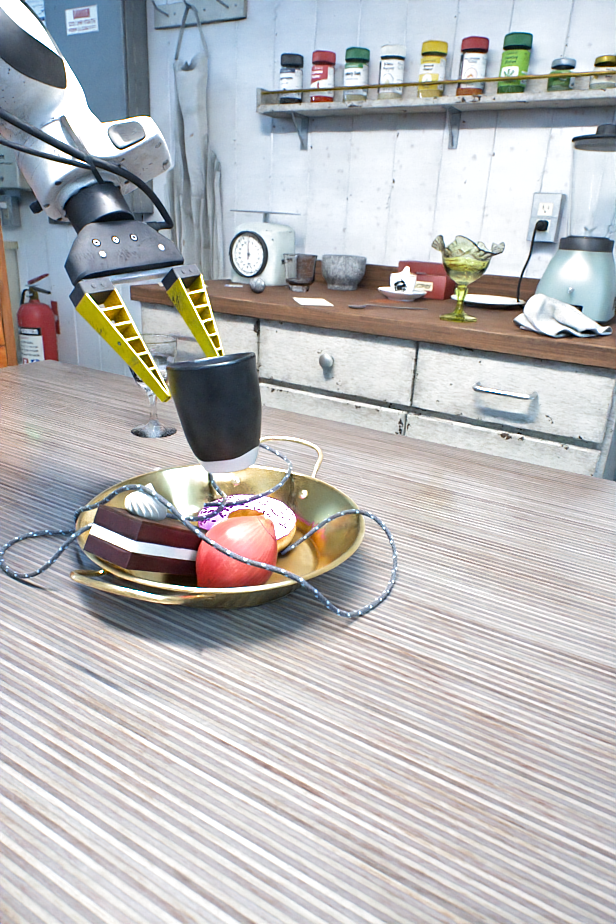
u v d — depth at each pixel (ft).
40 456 2.865
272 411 3.750
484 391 3.930
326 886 1.070
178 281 1.994
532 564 2.164
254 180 6.608
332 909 1.035
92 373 4.398
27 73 1.616
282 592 1.797
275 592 1.758
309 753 1.338
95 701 1.447
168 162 1.999
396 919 1.025
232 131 6.574
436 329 4.057
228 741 1.357
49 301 8.797
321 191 6.262
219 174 6.636
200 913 1.018
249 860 1.107
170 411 3.638
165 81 6.813
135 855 1.104
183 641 1.669
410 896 1.062
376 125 5.800
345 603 1.878
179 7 6.402
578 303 4.365
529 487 2.829
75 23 6.751
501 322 4.322
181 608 1.809
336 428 3.502
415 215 5.856
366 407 4.540
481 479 2.890
